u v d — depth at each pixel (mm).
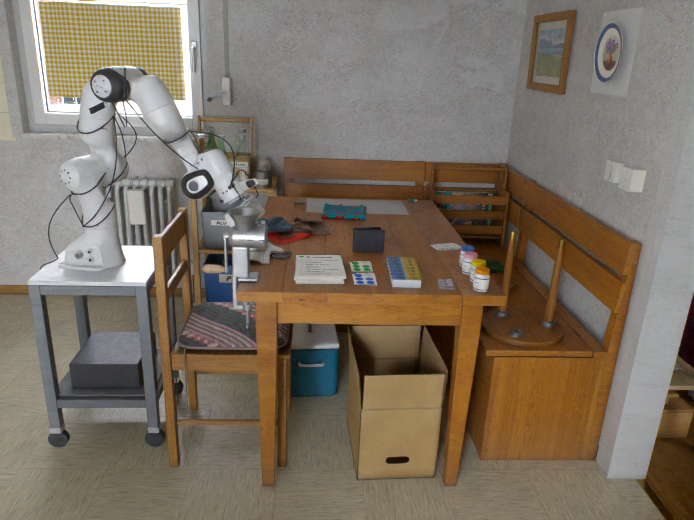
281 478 2058
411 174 3277
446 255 2083
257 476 2063
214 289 3161
